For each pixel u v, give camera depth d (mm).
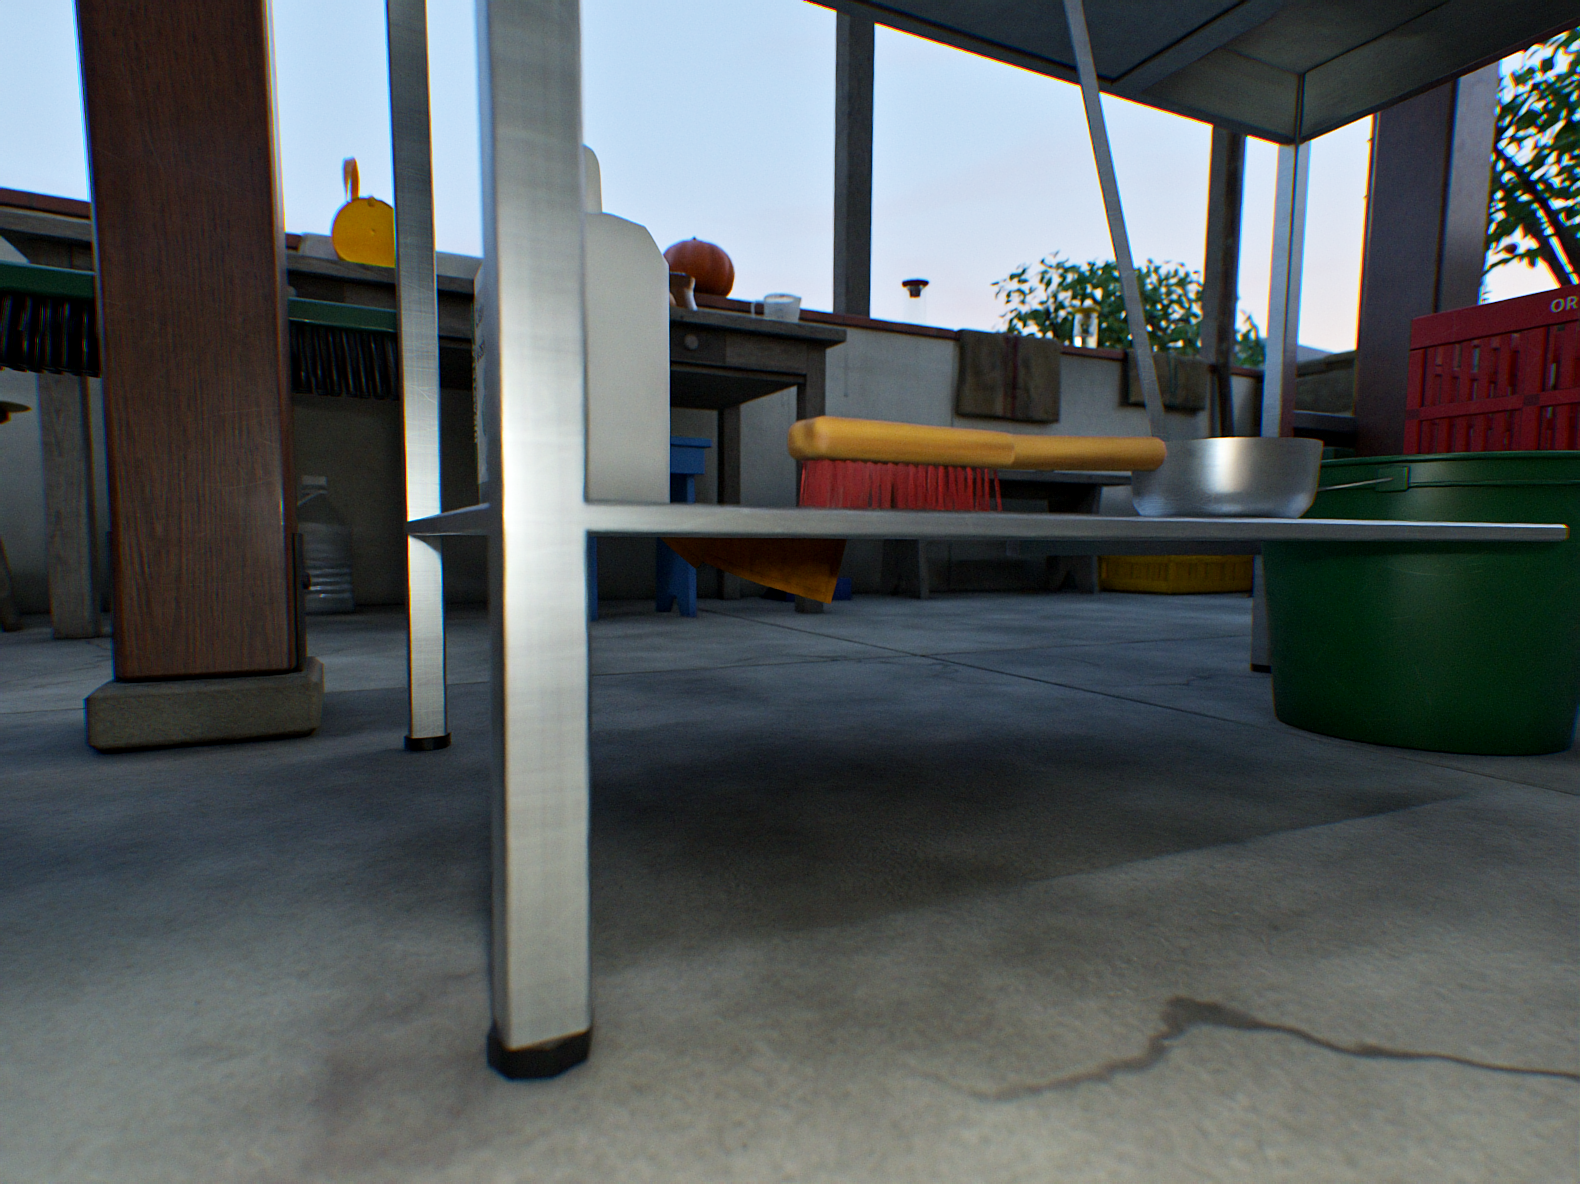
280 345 872
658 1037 357
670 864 544
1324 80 1279
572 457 322
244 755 811
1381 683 877
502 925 328
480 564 2679
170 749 834
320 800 674
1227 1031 367
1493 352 1528
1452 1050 359
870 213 3246
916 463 460
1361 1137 305
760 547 1015
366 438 2522
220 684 853
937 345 3362
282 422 876
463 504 2647
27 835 599
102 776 742
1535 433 1291
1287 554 947
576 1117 309
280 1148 295
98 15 795
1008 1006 383
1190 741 894
